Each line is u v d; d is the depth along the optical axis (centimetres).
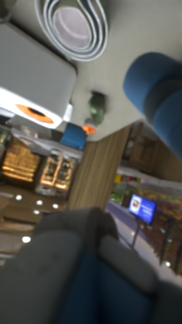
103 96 42.4
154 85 5.7
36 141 186.9
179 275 204.3
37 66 28.8
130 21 21.2
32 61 28.3
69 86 32.5
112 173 99.1
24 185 567.6
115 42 25.1
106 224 5.1
